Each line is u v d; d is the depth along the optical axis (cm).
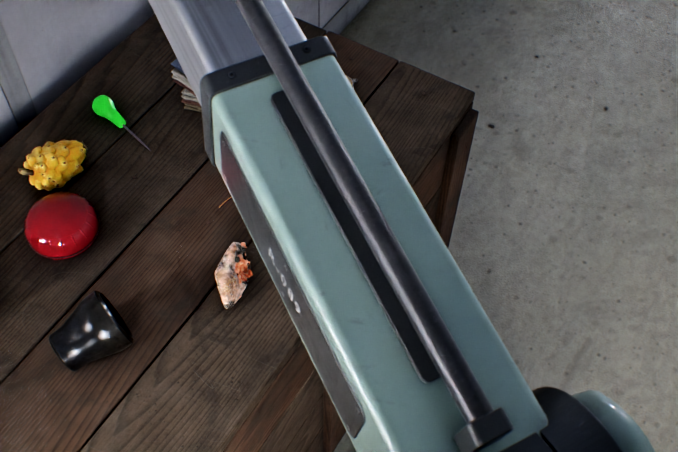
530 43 249.0
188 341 113.6
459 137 140.1
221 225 125.5
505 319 191.9
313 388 133.9
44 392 108.9
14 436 105.3
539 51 246.9
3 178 130.5
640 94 236.6
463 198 213.2
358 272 44.4
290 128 47.7
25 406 107.7
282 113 48.1
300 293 45.5
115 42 158.3
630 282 198.4
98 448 104.4
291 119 48.0
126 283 119.1
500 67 242.6
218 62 50.5
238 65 49.4
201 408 107.8
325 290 43.8
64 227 119.0
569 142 225.2
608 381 182.8
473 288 196.9
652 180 217.5
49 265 120.8
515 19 255.5
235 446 109.7
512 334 189.6
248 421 109.9
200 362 111.8
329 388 47.8
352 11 251.7
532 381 182.6
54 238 118.6
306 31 152.1
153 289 118.6
